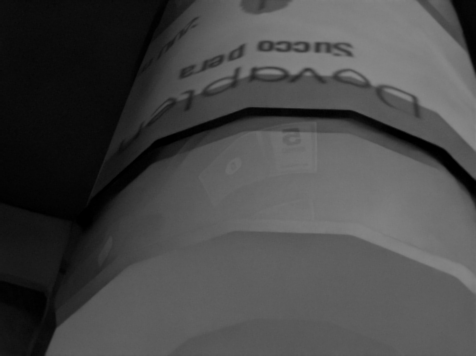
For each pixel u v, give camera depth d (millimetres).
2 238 531
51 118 494
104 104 480
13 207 542
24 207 543
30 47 467
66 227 538
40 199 536
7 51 472
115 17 444
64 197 531
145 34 447
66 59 467
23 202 541
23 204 542
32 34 461
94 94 477
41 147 509
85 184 520
